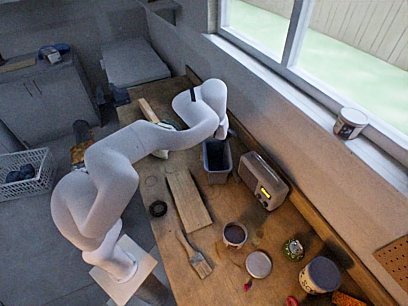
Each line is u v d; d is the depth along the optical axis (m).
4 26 2.062
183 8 1.464
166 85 1.717
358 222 0.693
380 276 0.669
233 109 1.290
